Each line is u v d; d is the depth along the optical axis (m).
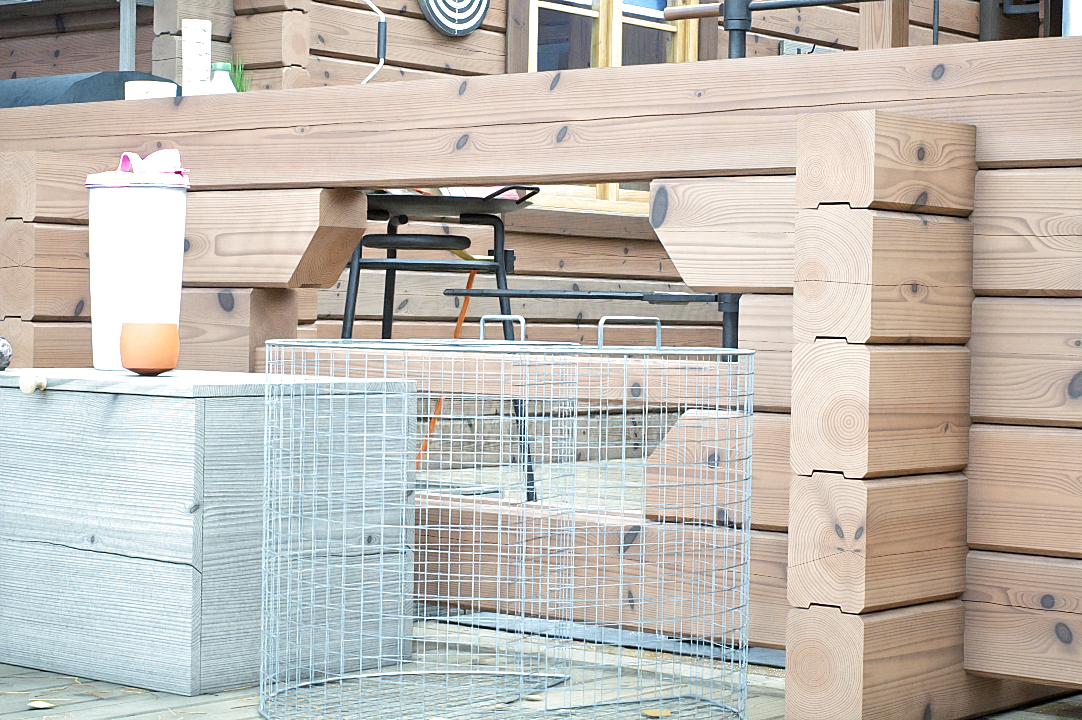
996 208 2.934
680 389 3.268
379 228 7.331
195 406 3.052
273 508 3.167
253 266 3.814
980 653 2.949
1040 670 2.895
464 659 3.437
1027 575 2.907
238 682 3.125
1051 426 2.921
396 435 3.357
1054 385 2.882
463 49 7.622
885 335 2.791
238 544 3.118
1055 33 6.969
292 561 3.199
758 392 3.168
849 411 2.783
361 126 3.654
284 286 3.777
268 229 3.791
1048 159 2.888
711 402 3.234
